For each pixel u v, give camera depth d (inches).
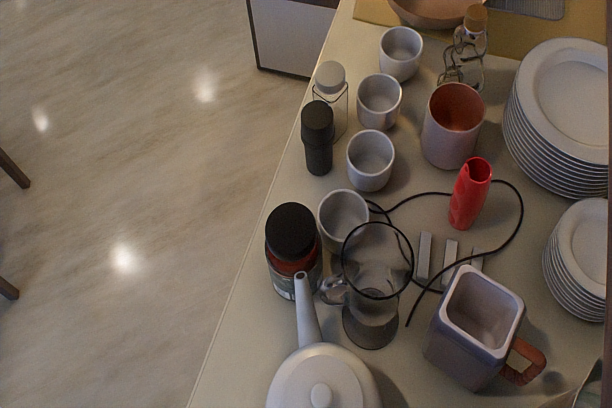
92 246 69.15
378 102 30.78
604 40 32.50
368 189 27.35
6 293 64.33
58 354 62.18
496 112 30.27
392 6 33.70
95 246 69.12
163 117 79.27
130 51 86.80
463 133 25.81
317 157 27.49
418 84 31.72
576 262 22.54
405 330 24.41
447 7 34.21
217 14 89.75
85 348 62.35
